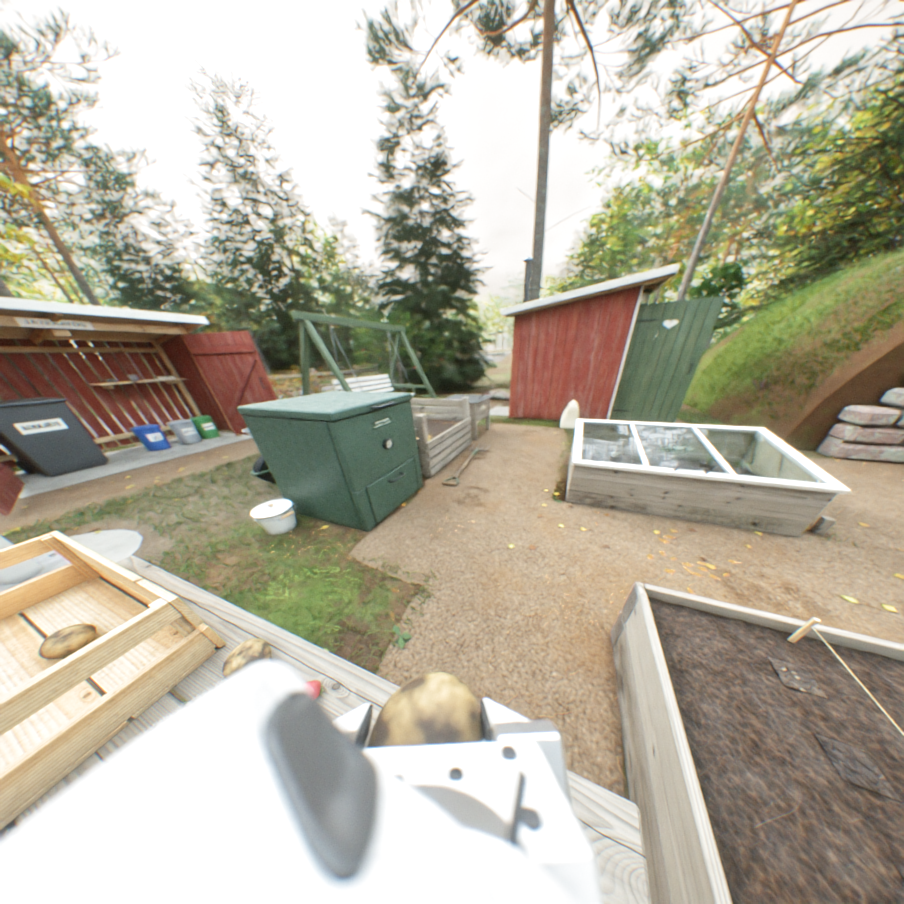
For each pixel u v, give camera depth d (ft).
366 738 0.444
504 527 5.445
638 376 12.090
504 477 7.667
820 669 2.080
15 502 6.876
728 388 12.972
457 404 9.851
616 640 3.068
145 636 1.067
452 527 5.504
